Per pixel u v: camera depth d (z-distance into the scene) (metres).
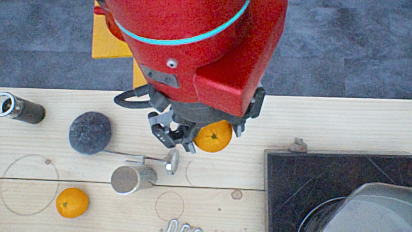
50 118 0.633
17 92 0.649
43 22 1.693
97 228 0.581
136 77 1.585
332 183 0.520
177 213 0.581
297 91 1.546
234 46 0.198
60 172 0.608
